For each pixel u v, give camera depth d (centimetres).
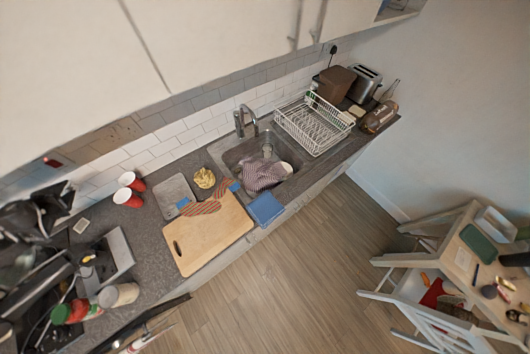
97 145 60.3
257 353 114.1
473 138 86.9
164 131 74.5
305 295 132.9
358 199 176.6
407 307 86.9
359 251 150.4
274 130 102.6
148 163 81.4
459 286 82.6
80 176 63.9
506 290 73.2
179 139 82.9
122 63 27.4
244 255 147.4
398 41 91.7
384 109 96.9
